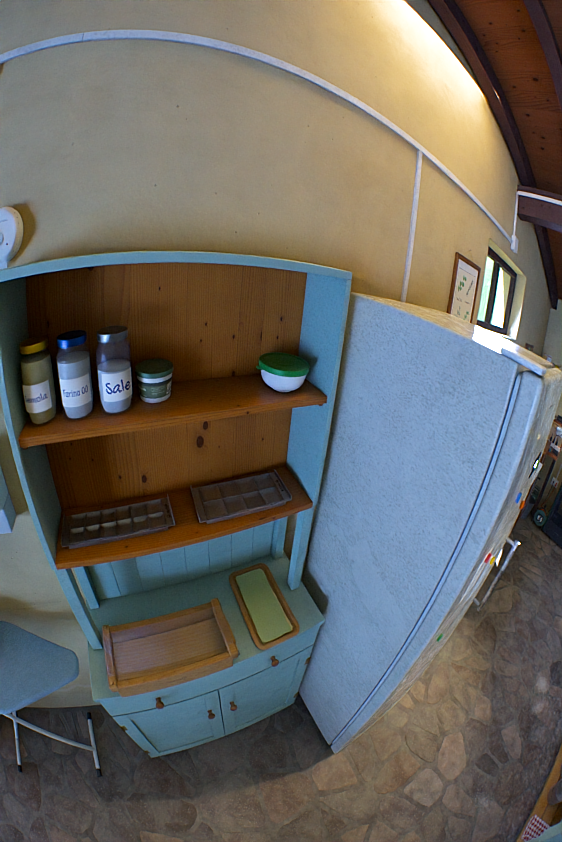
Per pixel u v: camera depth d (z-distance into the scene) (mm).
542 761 664
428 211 1055
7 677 456
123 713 664
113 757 853
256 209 737
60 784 553
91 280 576
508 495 490
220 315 786
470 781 809
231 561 1130
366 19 599
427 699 1362
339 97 704
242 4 451
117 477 776
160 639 811
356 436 886
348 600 965
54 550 571
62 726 844
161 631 833
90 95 399
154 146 543
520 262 1747
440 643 944
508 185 1349
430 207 1053
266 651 876
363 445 860
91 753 810
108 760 825
